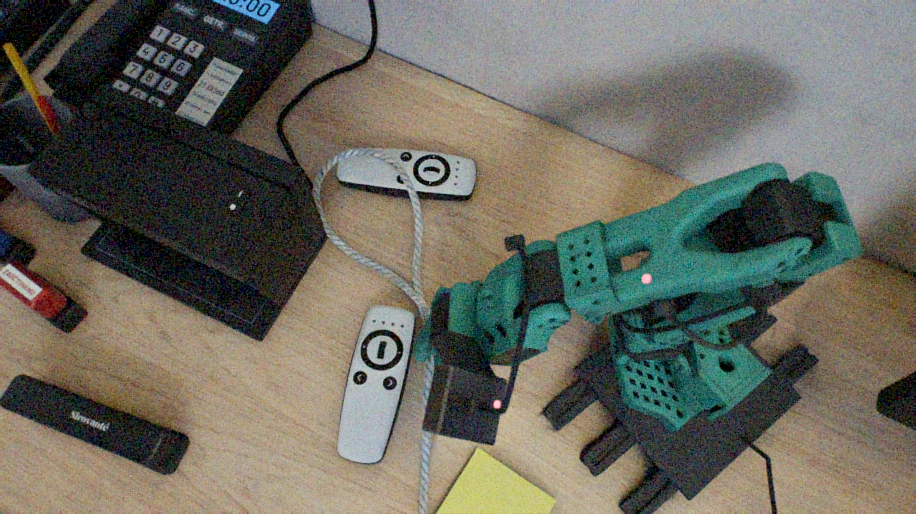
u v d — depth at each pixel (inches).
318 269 24.23
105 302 23.57
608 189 25.86
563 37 23.19
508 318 16.20
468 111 27.37
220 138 20.70
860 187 22.39
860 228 23.99
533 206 25.49
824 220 13.66
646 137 25.42
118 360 22.67
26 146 23.07
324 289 23.90
